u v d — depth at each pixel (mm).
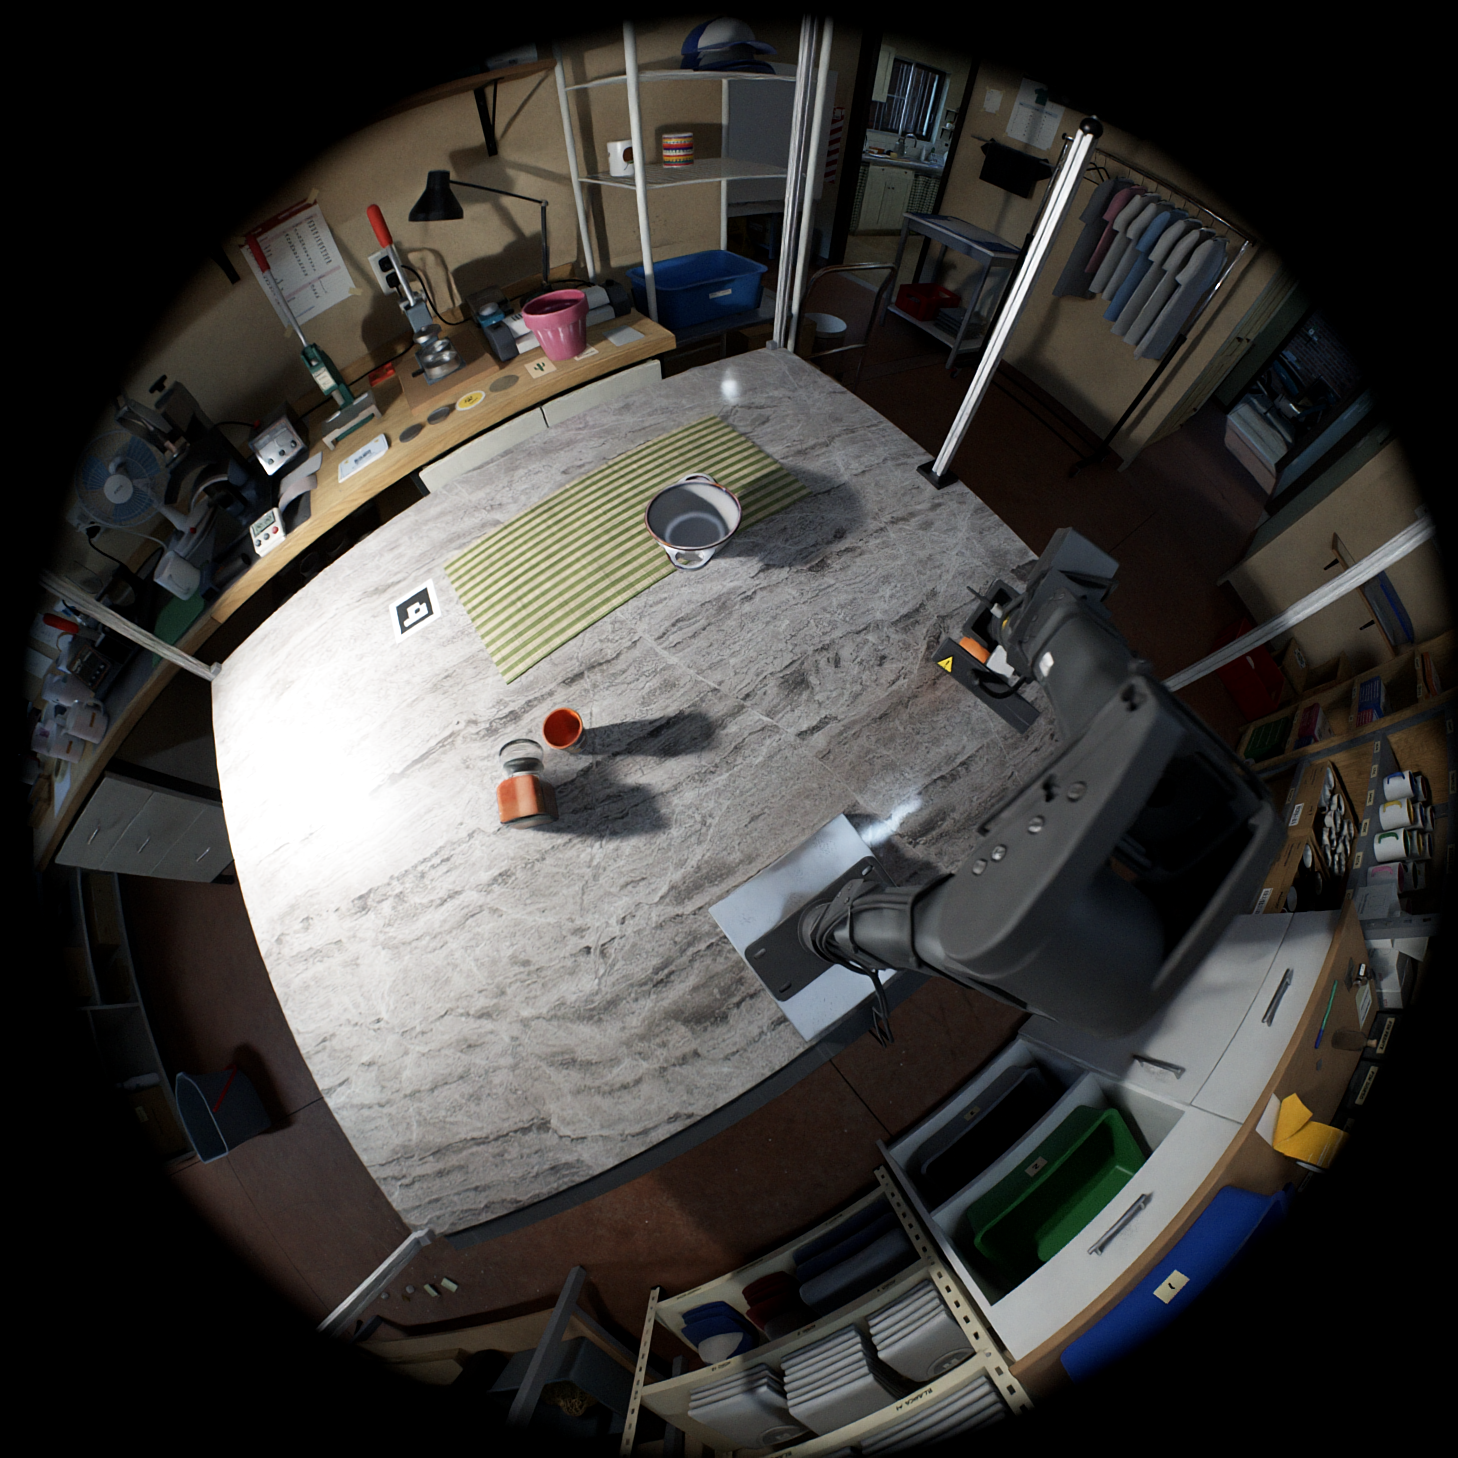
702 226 974
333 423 688
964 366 2057
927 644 628
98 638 428
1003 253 1429
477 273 780
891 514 700
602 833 536
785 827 547
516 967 483
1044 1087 961
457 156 460
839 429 763
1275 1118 328
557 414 837
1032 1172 664
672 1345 788
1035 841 140
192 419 446
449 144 421
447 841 523
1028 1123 1009
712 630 620
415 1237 330
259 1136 867
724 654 610
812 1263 776
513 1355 587
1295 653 1435
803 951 483
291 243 395
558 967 487
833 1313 585
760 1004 485
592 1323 706
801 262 898
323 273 514
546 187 655
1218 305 923
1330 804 850
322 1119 955
